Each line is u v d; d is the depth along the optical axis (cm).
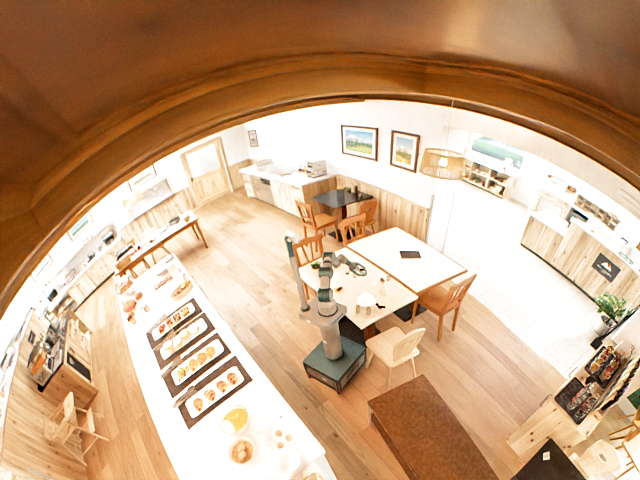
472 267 370.6
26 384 167.5
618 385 181.7
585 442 293.5
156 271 225.2
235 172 421.8
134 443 280.4
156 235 312.1
